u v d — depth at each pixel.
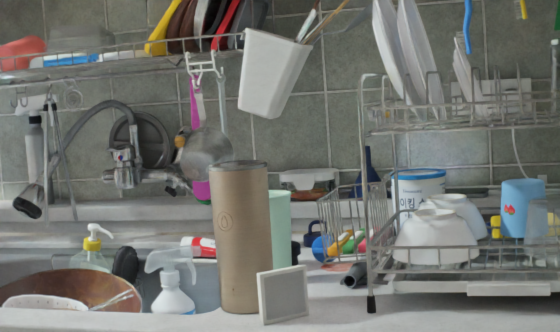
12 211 1.760
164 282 1.388
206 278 1.461
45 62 1.499
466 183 1.564
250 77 1.368
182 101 1.717
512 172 1.534
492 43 1.513
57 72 1.765
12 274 1.629
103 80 1.768
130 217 1.672
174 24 1.426
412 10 1.122
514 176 1.534
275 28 1.637
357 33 1.588
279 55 1.343
